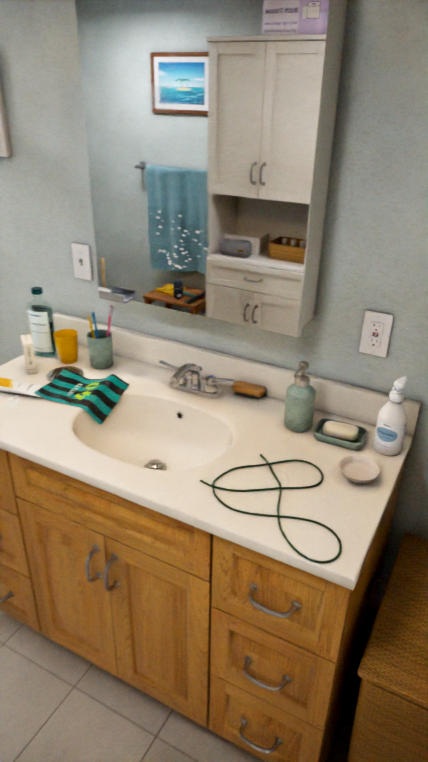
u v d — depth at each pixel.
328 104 1.166
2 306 2.024
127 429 1.621
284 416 1.444
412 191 1.213
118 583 1.408
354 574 1.012
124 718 1.627
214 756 1.540
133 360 1.783
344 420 1.485
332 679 1.170
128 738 1.577
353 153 1.239
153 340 1.714
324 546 1.072
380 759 1.225
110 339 1.696
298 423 1.414
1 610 1.808
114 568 1.394
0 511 1.553
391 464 1.314
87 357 1.796
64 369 1.664
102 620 1.525
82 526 1.388
